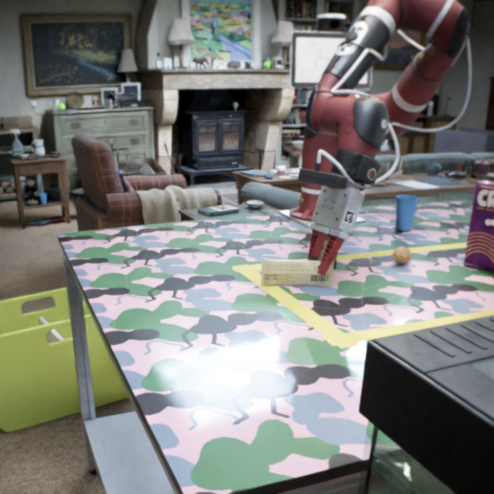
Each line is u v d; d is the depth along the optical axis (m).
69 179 6.509
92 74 6.762
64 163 5.352
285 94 6.723
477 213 1.390
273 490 0.702
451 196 3.134
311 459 0.738
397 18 1.312
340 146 1.227
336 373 0.944
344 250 1.579
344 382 0.917
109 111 6.374
